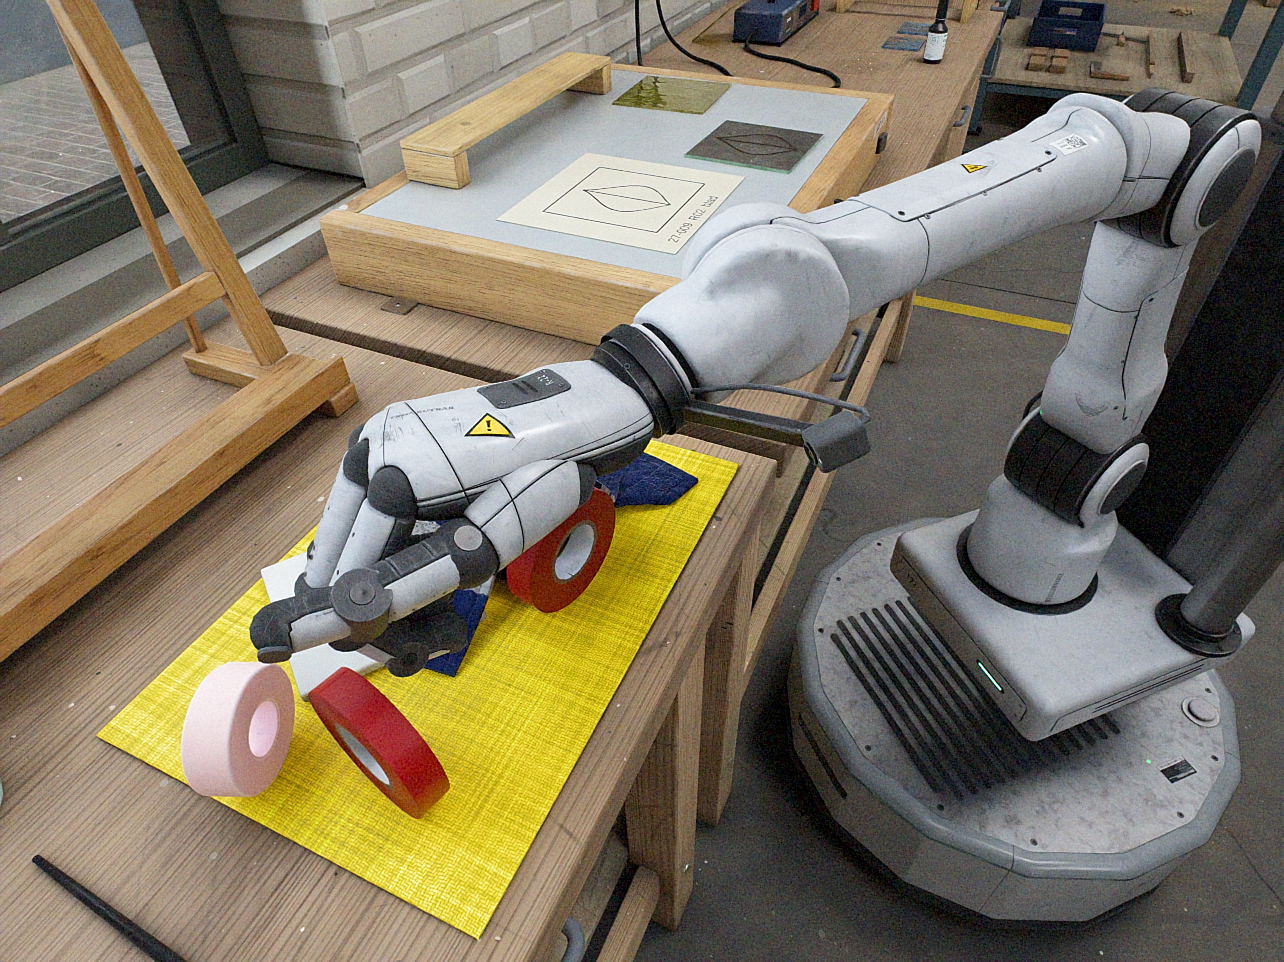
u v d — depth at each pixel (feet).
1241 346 2.782
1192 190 1.874
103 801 1.424
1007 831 3.292
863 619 4.111
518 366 2.423
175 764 1.465
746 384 1.312
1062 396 2.596
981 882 3.394
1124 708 3.704
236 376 2.329
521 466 1.169
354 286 2.794
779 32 4.969
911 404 6.863
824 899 3.910
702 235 1.441
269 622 0.983
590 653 1.631
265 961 1.228
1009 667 2.955
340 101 3.002
